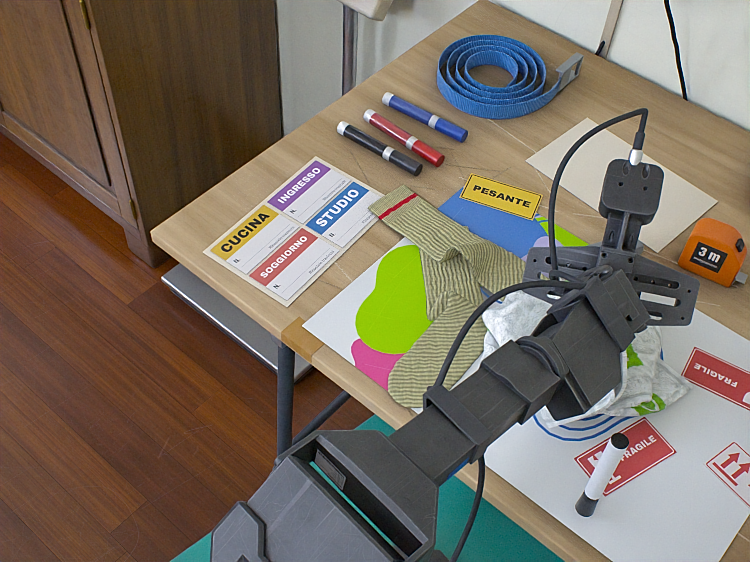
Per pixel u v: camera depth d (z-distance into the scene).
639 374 0.982
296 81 2.001
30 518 1.682
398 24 1.675
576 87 1.337
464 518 0.986
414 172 1.195
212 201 1.164
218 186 1.181
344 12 1.628
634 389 0.967
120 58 1.623
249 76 1.936
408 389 0.990
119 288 2.027
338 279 1.091
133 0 1.574
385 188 1.191
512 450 0.953
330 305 1.064
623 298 0.685
